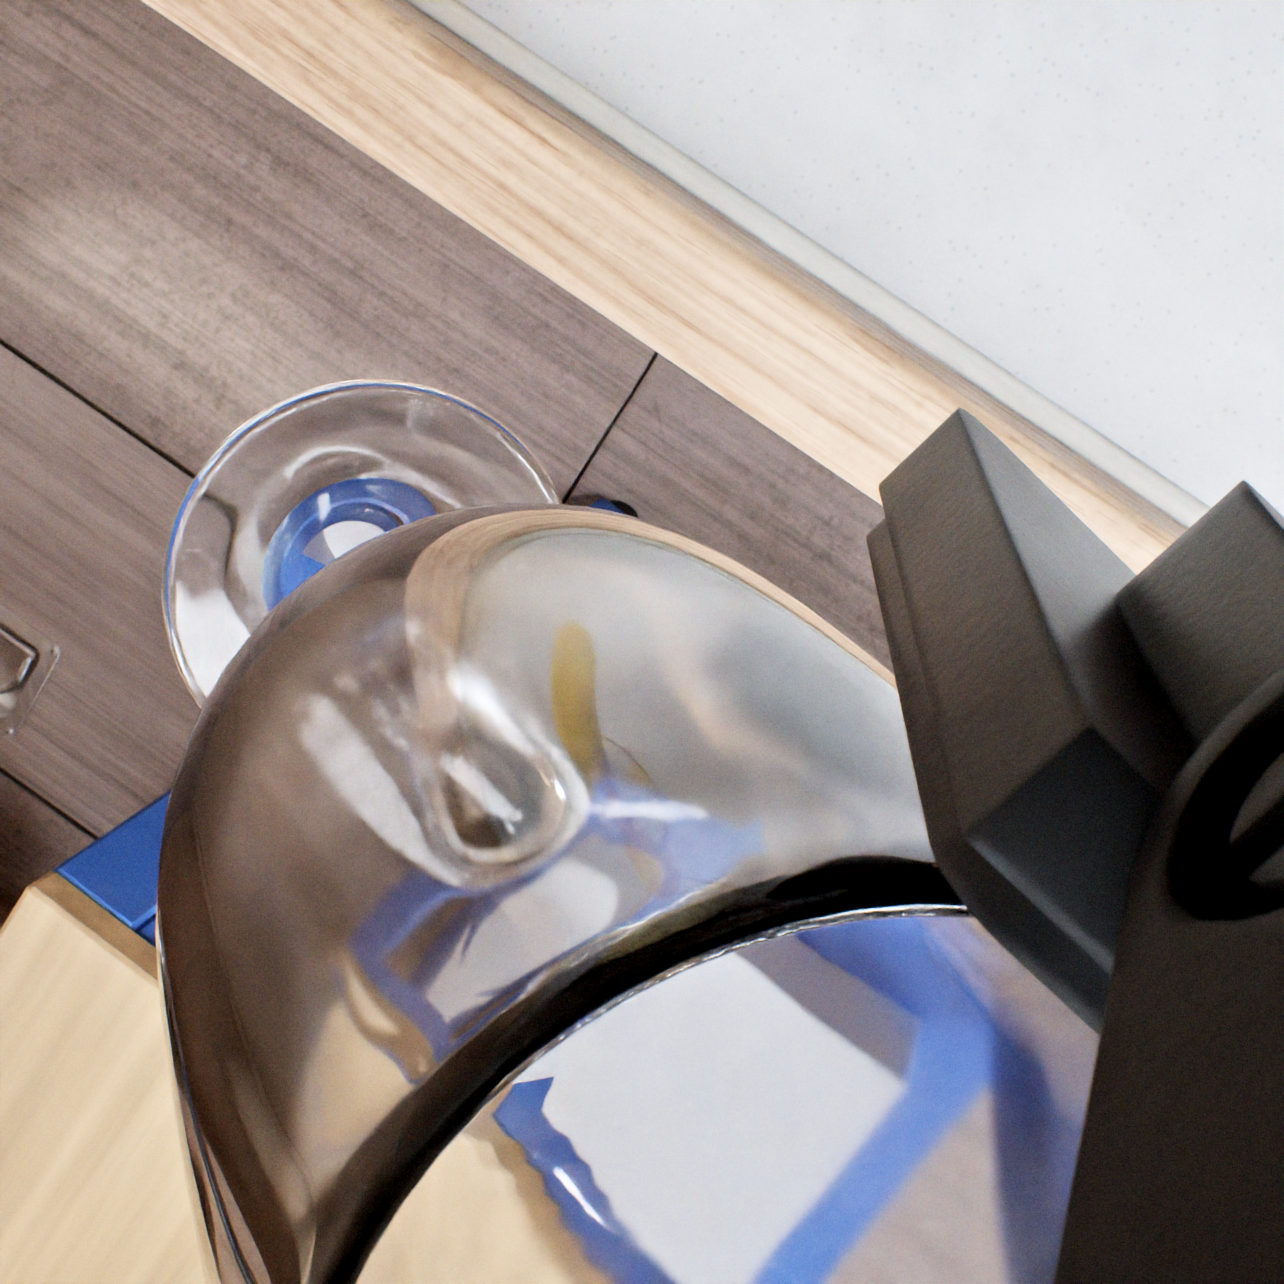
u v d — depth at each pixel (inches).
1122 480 13.47
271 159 51.47
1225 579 3.18
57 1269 25.47
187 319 52.87
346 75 13.33
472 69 13.22
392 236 51.20
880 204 13.53
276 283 52.13
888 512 3.62
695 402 50.40
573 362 50.86
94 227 52.90
